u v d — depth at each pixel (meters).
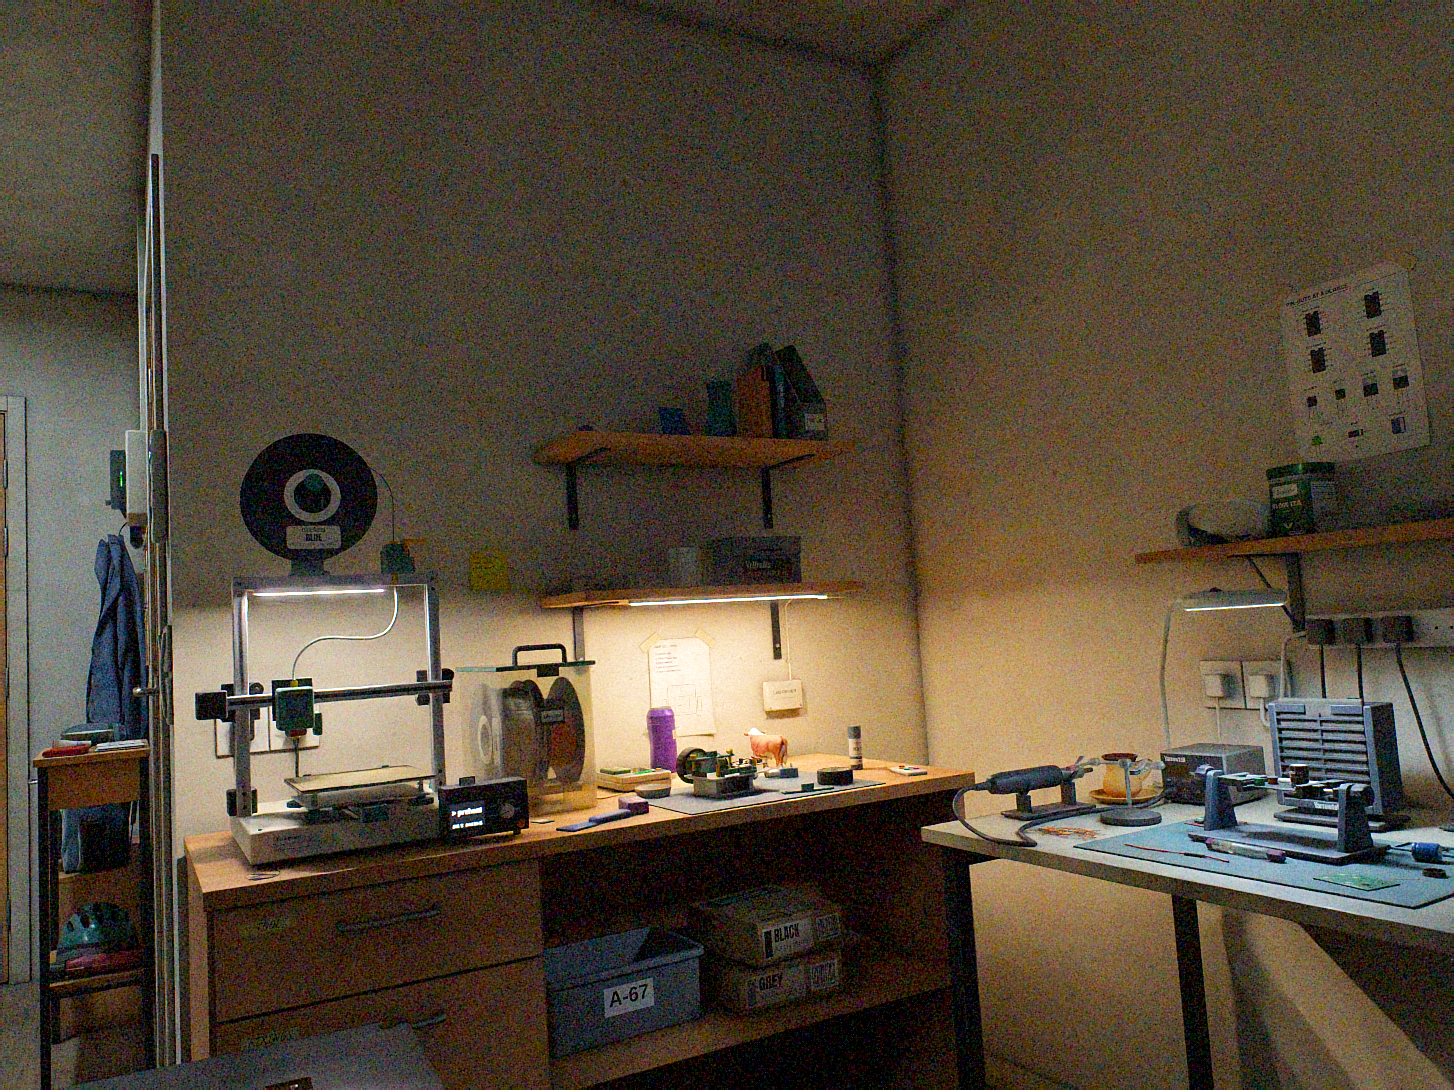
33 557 3.879
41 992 2.722
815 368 2.582
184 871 1.827
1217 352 1.922
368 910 1.464
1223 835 1.441
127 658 3.782
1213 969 1.947
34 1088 2.772
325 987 1.428
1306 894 1.182
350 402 2.041
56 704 3.868
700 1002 1.916
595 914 2.137
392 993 1.469
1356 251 1.704
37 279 3.890
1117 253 2.111
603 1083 2.110
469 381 2.159
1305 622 1.726
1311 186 1.766
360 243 2.080
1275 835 1.422
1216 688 1.896
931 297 2.597
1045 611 2.290
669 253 2.416
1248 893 1.206
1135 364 2.078
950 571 2.551
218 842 1.729
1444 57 1.587
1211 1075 1.897
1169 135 2.003
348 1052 1.207
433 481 2.103
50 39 2.422
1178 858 1.373
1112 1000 2.148
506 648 2.140
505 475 2.176
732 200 2.514
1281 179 1.812
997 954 2.431
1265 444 1.844
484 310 2.189
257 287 1.980
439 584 2.088
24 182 3.118
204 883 1.413
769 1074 2.290
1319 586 1.764
